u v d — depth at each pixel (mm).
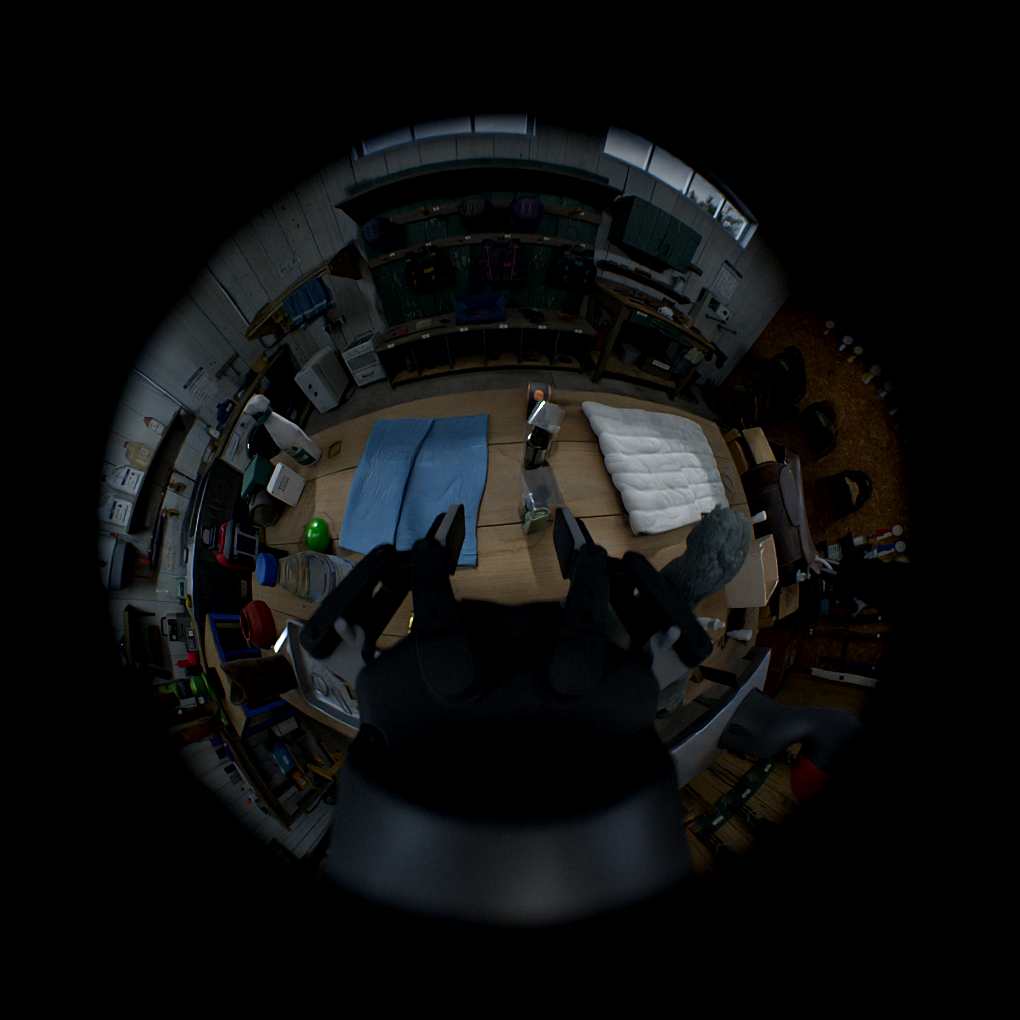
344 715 217
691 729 211
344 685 242
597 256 514
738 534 68
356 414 1368
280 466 263
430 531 106
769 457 343
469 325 1012
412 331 1017
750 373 843
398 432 372
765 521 352
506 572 323
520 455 372
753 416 1109
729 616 298
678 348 1245
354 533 319
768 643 688
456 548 111
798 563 195
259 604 241
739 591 266
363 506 333
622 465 339
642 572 77
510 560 328
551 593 317
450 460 360
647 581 72
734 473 401
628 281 682
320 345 885
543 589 318
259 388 549
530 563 328
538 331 1386
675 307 752
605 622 53
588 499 356
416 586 62
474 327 1017
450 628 50
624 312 760
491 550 331
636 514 318
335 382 1203
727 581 78
